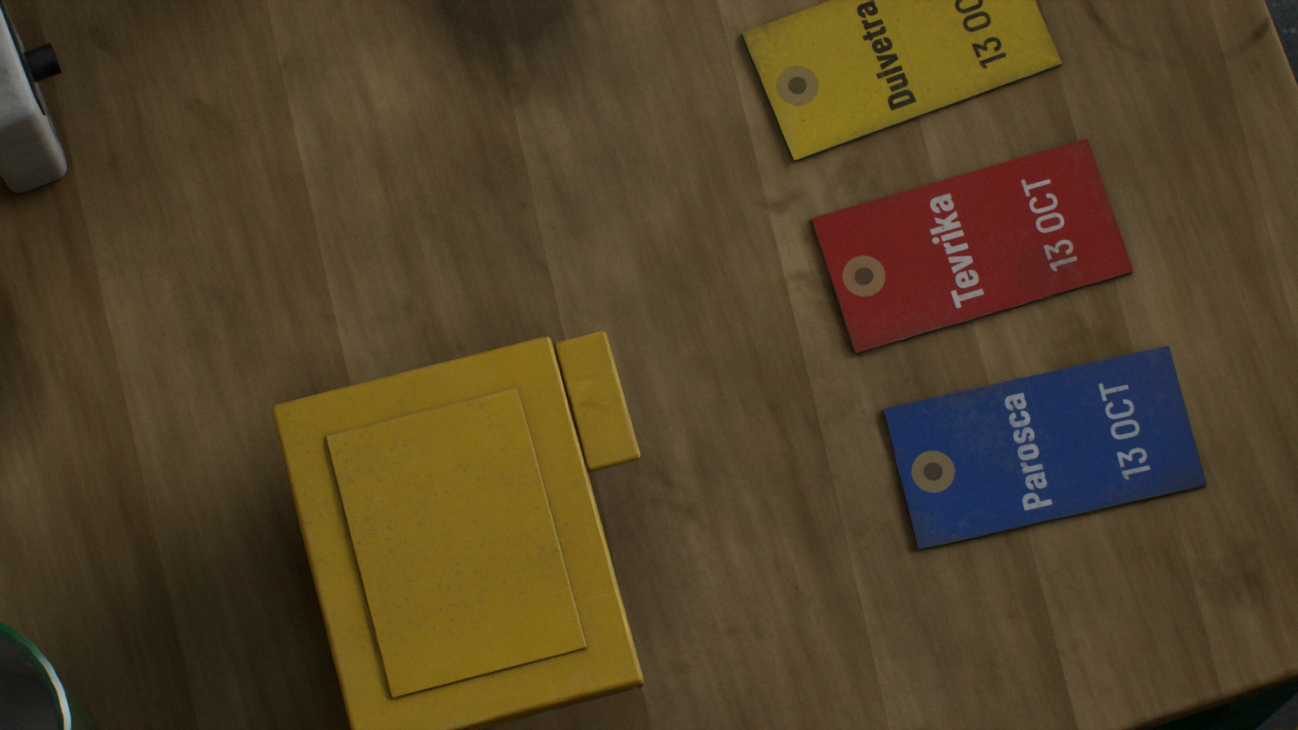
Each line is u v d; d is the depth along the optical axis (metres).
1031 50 1.299
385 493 1.207
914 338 1.275
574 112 1.294
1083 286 1.279
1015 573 1.255
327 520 1.206
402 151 1.290
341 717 1.240
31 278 1.277
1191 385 1.271
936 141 1.292
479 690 1.193
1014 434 1.264
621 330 1.275
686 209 1.285
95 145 1.289
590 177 1.288
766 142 1.292
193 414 1.266
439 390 1.218
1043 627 1.250
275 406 1.216
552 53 1.299
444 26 1.301
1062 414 1.266
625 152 1.290
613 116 1.294
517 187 1.287
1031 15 1.302
